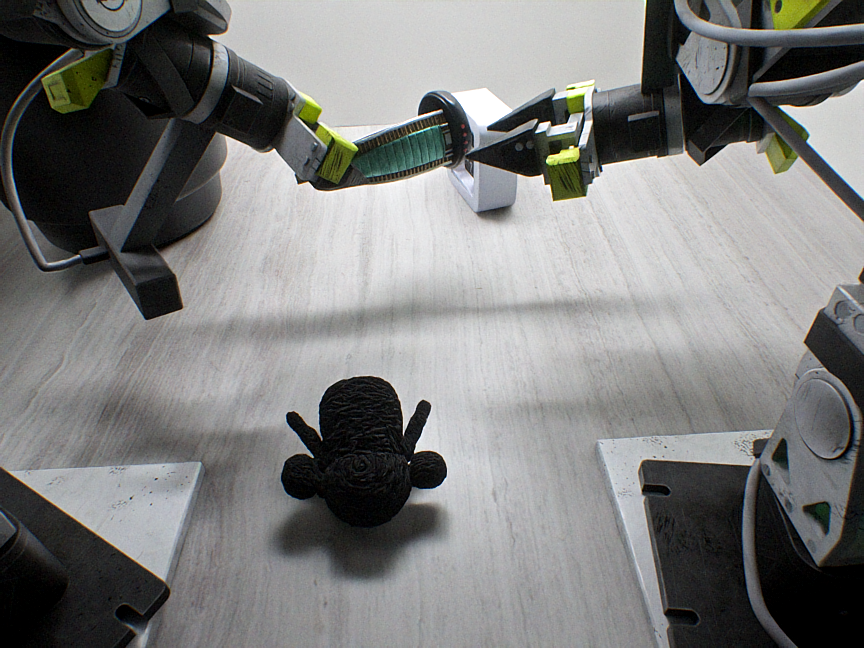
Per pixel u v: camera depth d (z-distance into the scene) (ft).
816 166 0.928
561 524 1.249
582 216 2.205
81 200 1.821
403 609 1.123
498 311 1.795
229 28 2.608
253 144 1.384
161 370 1.643
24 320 1.832
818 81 0.795
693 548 1.127
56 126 1.645
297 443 1.434
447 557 1.200
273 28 2.617
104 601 1.082
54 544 1.172
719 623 1.020
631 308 1.787
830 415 0.840
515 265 1.976
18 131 1.638
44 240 2.195
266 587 1.163
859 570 0.897
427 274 1.952
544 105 1.571
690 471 1.260
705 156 1.431
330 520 1.272
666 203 2.261
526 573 1.170
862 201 0.885
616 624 1.090
